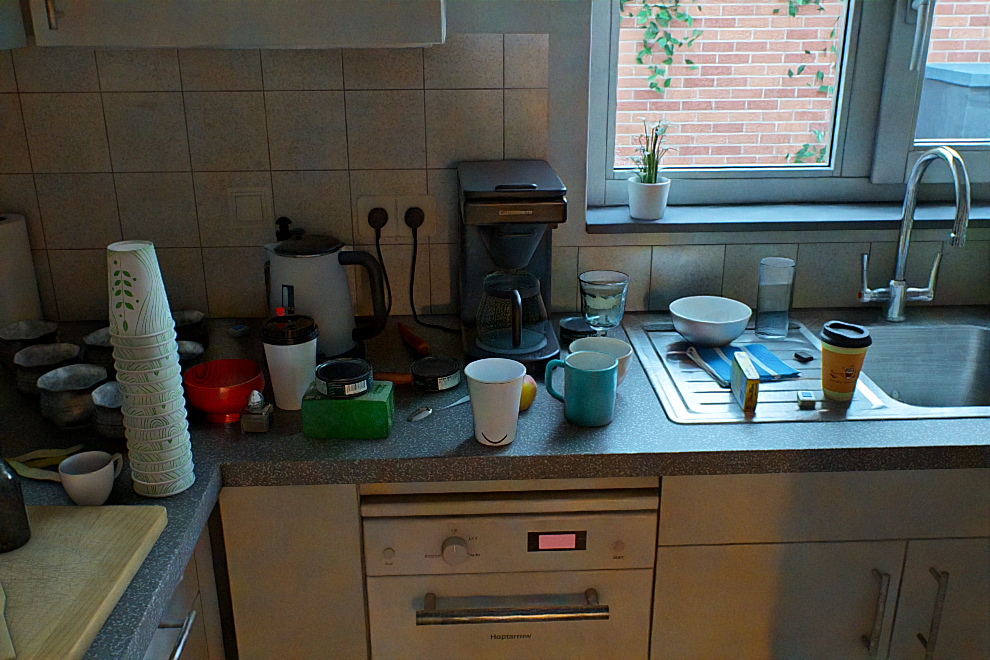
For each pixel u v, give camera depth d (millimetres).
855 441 1370
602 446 1359
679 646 1513
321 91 1739
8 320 1709
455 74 1739
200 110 1742
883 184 1988
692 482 1407
